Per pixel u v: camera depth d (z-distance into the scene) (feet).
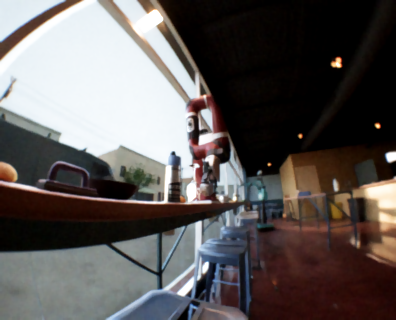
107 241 0.614
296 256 5.149
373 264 1.946
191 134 2.597
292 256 5.279
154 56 3.073
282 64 7.792
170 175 1.700
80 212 0.420
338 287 1.987
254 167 28.662
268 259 5.613
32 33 0.607
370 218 6.035
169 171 1.722
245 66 8.725
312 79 8.412
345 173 12.413
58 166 0.572
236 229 4.264
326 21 3.712
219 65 8.834
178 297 0.946
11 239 0.216
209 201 2.713
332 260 3.560
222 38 6.686
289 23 4.829
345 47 4.572
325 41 4.927
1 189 0.180
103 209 0.520
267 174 26.848
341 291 1.778
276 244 7.651
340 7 2.572
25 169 5.846
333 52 5.359
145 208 0.767
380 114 8.890
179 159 1.816
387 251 1.996
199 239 4.293
